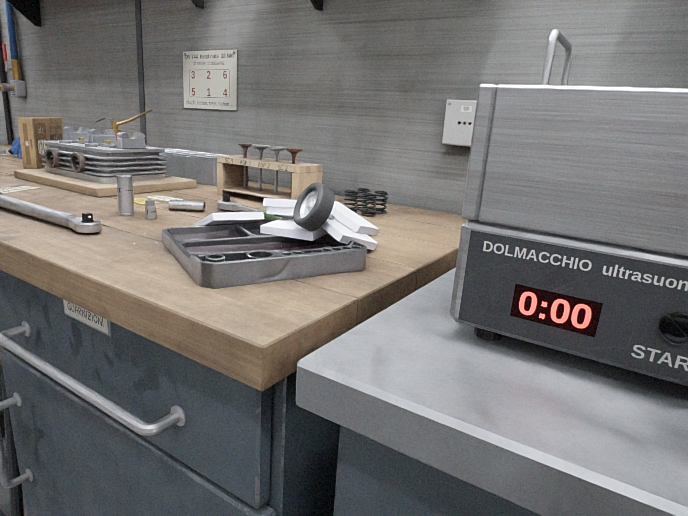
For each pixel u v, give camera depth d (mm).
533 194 341
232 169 1030
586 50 806
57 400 644
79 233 646
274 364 378
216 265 468
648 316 316
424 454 300
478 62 907
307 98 1136
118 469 587
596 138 312
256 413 420
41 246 576
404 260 619
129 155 1002
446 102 956
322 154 1145
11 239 597
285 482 459
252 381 376
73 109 1689
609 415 300
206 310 421
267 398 424
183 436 491
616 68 788
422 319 432
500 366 355
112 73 1525
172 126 1418
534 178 339
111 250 578
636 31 763
